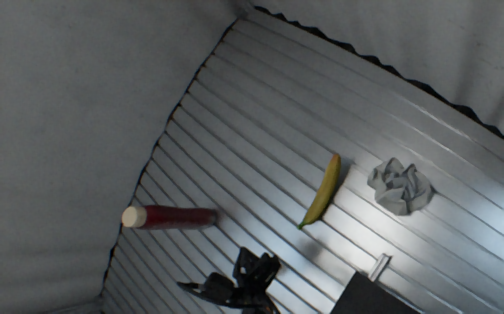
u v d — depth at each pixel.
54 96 0.314
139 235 0.628
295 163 0.636
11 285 0.339
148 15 0.415
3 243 0.303
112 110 0.454
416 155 0.649
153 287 0.622
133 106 0.512
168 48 0.519
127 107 0.495
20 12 0.202
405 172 0.623
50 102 0.313
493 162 0.637
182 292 0.622
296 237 0.629
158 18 0.441
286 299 0.624
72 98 0.350
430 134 0.639
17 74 0.237
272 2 0.603
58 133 0.352
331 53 0.647
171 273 0.624
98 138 0.453
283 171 0.635
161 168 0.646
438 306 0.624
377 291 0.599
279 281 0.633
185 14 0.499
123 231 0.628
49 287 0.439
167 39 0.500
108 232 0.588
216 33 0.628
